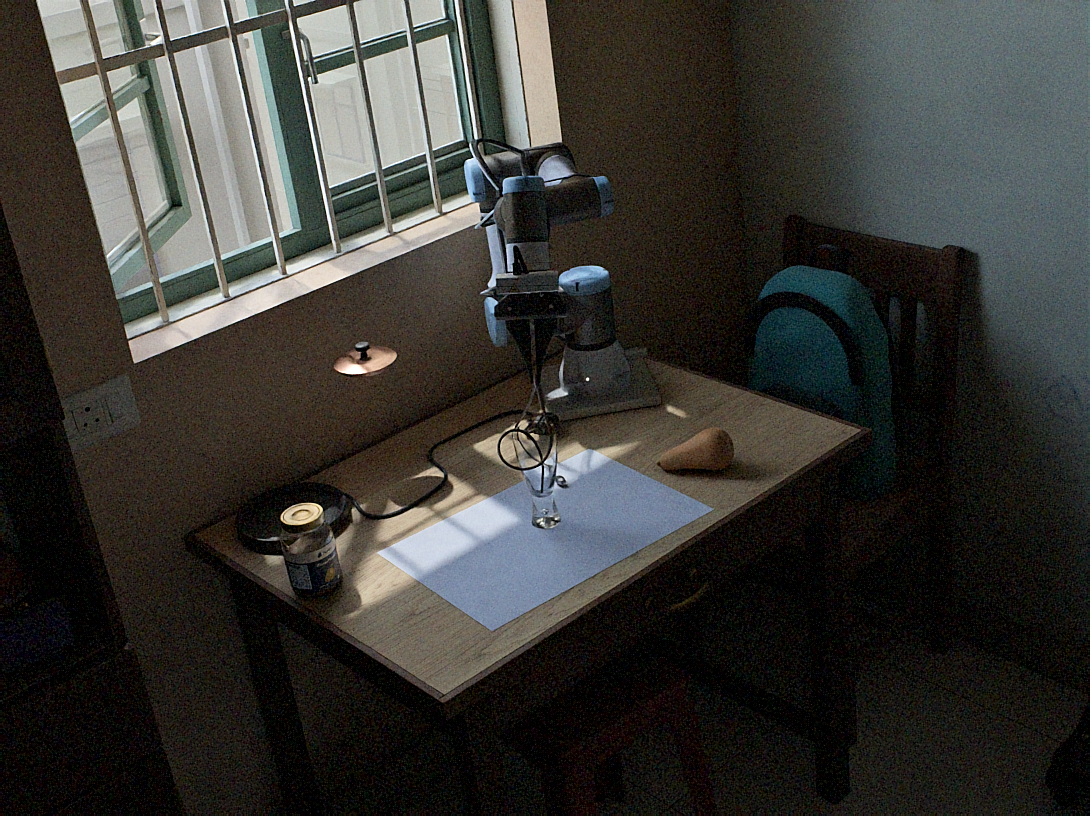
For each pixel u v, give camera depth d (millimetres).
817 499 2408
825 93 2817
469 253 2623
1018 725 2843
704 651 3168
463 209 2691
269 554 2275
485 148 2809
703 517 2223
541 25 2620
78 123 2324
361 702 2732
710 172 2998
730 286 3136
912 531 3094
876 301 2753
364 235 2631
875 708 2937
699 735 2422
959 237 2716
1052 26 2417
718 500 2262
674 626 3261
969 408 2854
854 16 2699
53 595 2128
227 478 2401
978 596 3027
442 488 2396
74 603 2070
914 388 2938
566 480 2370
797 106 2881
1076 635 2875
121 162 2244
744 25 2901
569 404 2572
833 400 2741
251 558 2271
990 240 2668
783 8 2813
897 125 2722
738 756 2858
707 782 2460
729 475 2325
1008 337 2721
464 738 2005
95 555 1940
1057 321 2629
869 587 3242
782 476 2303
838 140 2838
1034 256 2612
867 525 2722
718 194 3032
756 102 2955
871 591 3242
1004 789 2695
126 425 2242
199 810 2542
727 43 2932
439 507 2343
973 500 2937
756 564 3146
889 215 2817
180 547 2375
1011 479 2845
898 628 2892
